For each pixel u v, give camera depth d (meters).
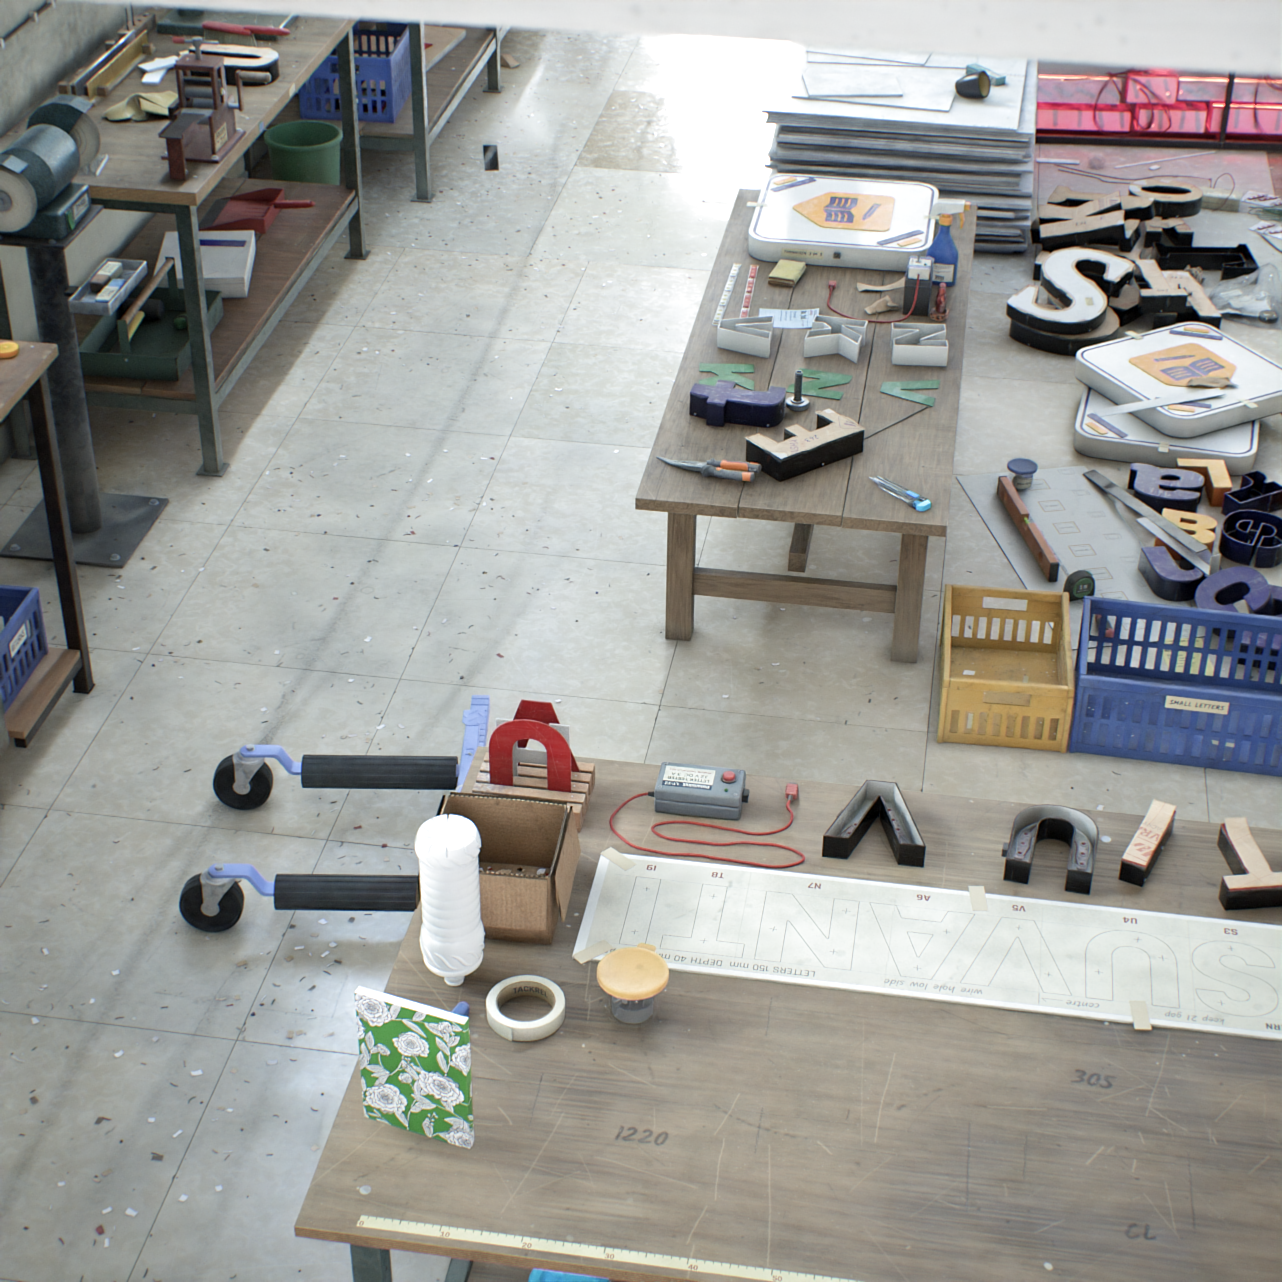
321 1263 3.646
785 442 4.868
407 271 6.979
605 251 7.127
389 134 7.363
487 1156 2.769
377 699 5.005
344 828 4.611
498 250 7.124
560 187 7.579
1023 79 7.242
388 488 5.816
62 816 4.635
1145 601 5.383
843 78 7.176
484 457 5.963
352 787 4.609
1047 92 7.915
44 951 4.279
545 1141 2.791
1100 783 4.770
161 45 6.318
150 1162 3.828
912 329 5.379
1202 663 5.058
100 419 6.122
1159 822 3.286
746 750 4.857
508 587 5.411
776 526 5.672
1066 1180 2.746
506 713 4.965
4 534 5.597
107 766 4.783
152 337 6.025
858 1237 2.666
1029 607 5.124
